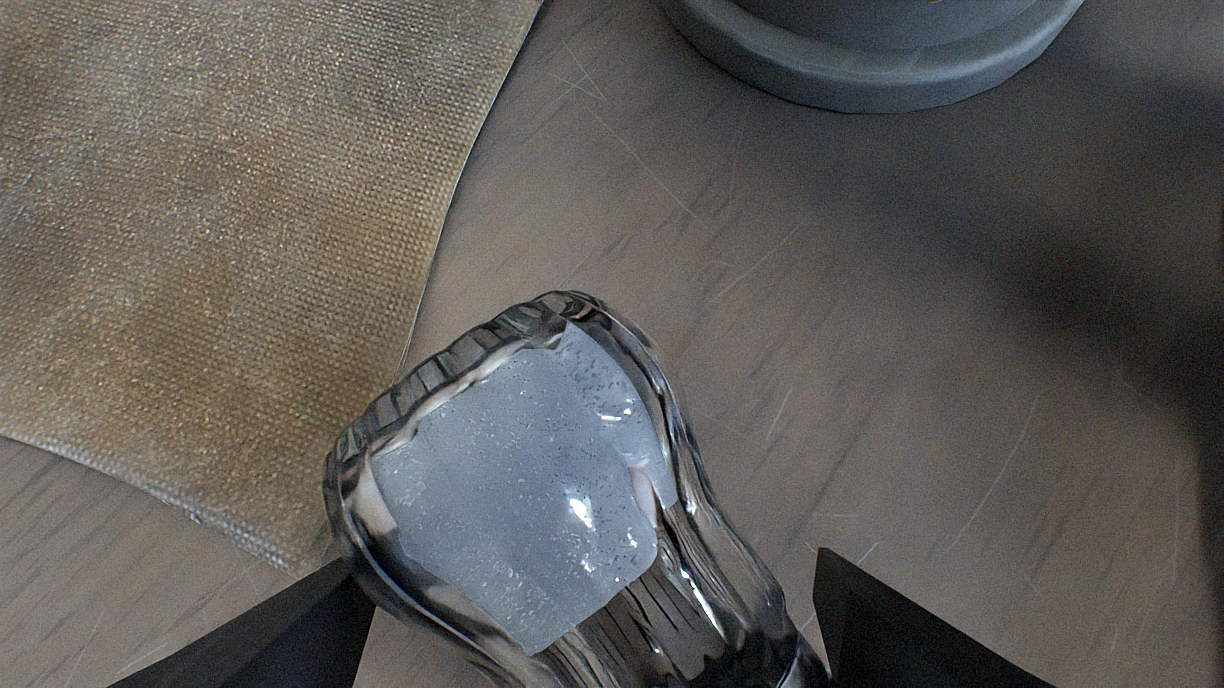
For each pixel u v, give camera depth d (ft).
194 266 0.535
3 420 0.506
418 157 0.551
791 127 0.553
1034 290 0.502
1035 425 0.473
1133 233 0.509
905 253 0.516
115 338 0.519
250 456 0.487
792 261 0.519
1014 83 0.552
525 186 0.550
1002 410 0.477
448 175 0.545
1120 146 0.530
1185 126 0.535
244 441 0.490
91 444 0.496
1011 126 0.541
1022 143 0.536
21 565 0.482
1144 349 0.485
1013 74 0.549
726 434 0.483
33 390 0.511
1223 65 0.549
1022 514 0.456
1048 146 0.534
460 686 0.444
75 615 0.470
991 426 0.475
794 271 0.516
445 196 0.539
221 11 0.611
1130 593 0.438
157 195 0.558
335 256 0.529
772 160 0.545
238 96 0.583
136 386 0.507
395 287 0.518
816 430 0.480
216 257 0.537
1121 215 0.513
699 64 0.576
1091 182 0.523
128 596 0.472
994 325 0.496
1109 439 0.468
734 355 0.500
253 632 0.293
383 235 0.532
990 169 0.530
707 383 0.495
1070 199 0.519
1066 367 0.484
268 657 0.284
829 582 0.374
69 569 0.480
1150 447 0.465
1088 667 0.427
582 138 0.561
